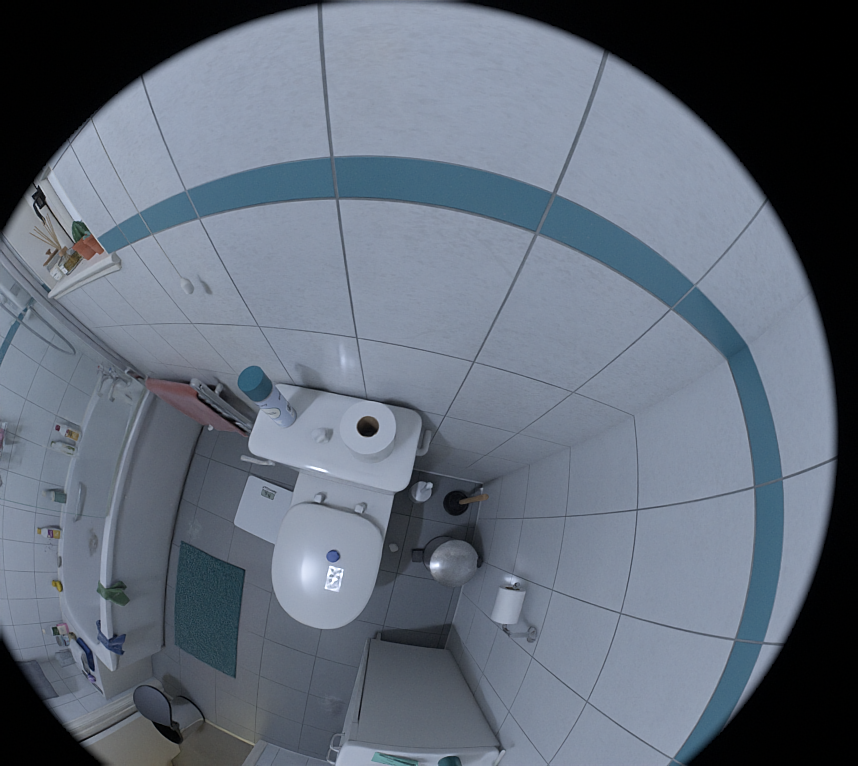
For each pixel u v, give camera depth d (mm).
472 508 1316
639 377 304
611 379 339
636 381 316
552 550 594
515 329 322
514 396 487
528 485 851
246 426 1002
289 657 1030
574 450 618
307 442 604
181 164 115
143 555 912
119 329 486
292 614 748
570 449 639
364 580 798
